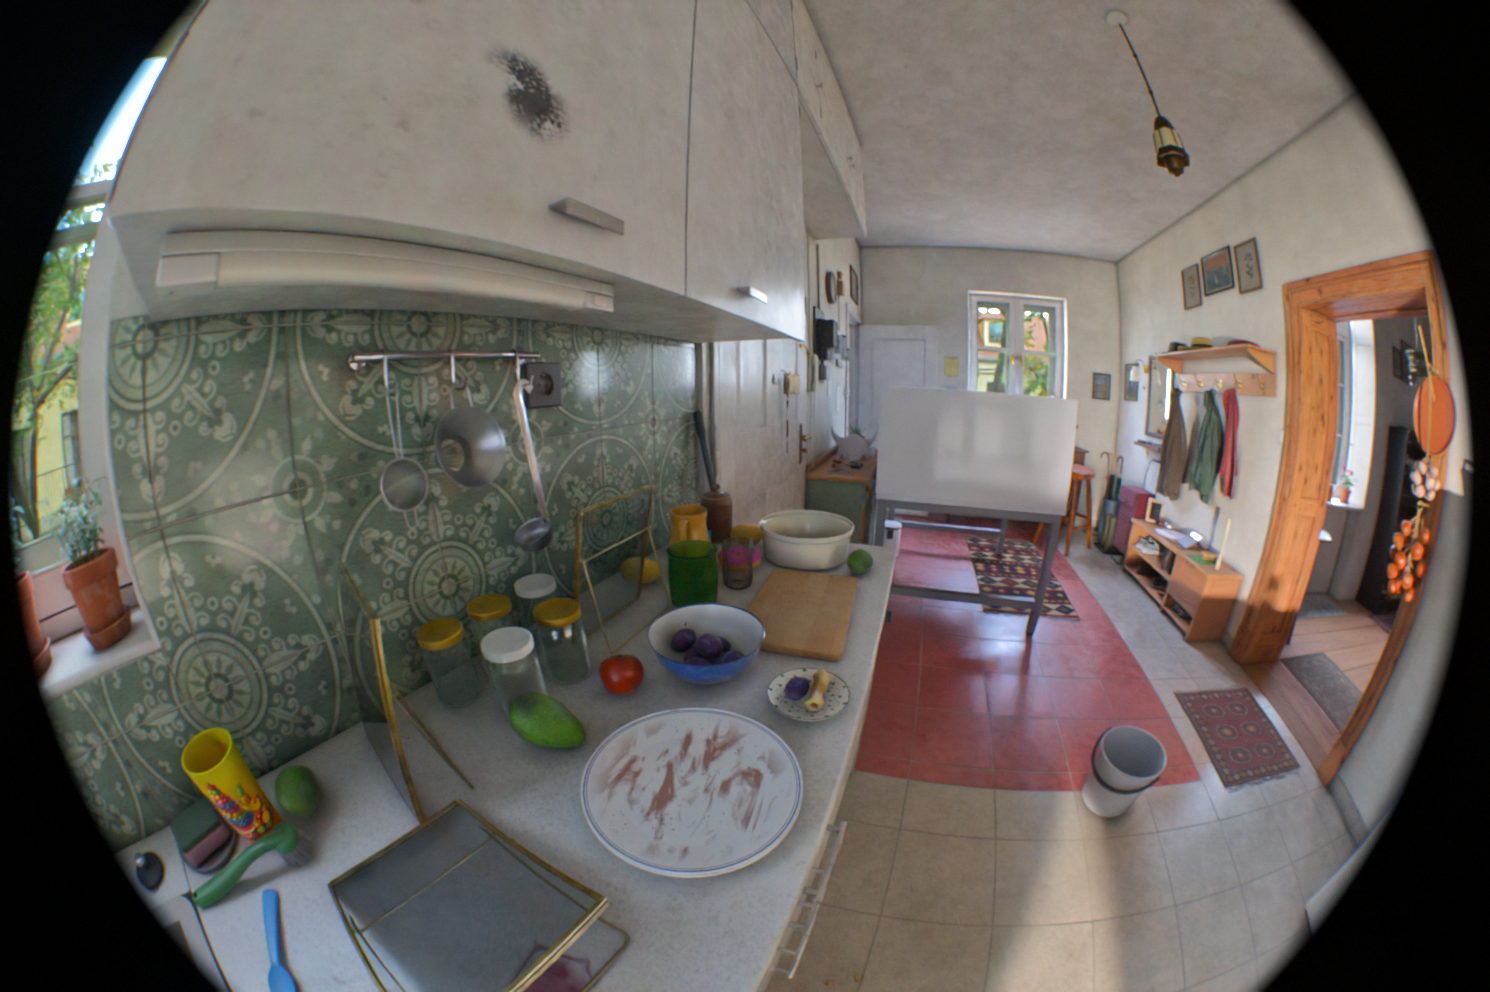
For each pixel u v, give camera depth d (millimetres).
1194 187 1273
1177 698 1187
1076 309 3371
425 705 457
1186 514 2092
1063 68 940
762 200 744
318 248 172
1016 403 1842
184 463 188
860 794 1187
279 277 154
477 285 315
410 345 466
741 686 576
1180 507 2186
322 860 169
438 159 198
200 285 98
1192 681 1248
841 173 1509
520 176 269
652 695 551
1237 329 1373
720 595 861
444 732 417
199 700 168
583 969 171
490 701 496
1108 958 319
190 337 173
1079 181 1873
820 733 476
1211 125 699
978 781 1149
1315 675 705
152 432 143
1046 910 576
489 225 257
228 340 223
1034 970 403
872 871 877
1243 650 1169
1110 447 3494
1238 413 1412
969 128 1691
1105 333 3283
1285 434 1009
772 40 713
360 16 83
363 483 424
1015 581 2693
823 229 2189
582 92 296
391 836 242
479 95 204
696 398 1250
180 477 183
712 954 201
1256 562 1230
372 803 271
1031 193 2266
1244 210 971
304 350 323
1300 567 943
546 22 222
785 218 878
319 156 120
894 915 714
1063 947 432
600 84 313
